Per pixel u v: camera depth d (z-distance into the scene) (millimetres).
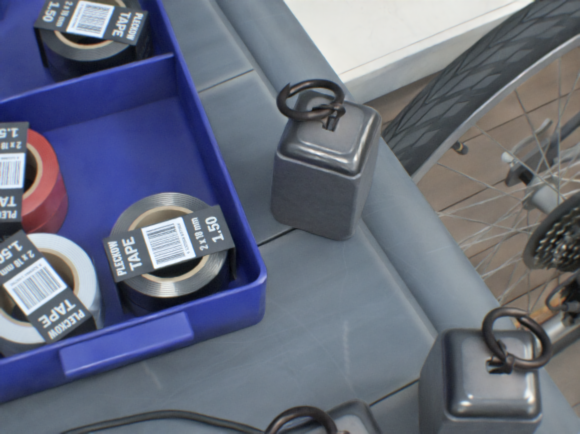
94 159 550
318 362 501
